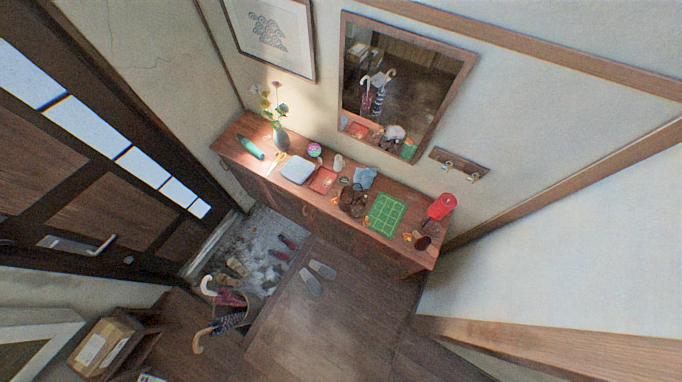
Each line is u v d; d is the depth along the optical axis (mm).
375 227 1269
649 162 646
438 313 1422
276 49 1060
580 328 603
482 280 1144
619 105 609
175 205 1656
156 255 1708
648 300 501
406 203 1343
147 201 1443
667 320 458
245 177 1695
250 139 1536
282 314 1836
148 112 1119
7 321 925
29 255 990
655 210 573
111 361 1336
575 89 629
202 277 2117
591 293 621
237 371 1665
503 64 668
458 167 1050
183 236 1866
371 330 1797
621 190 684
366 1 711
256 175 1514
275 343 1747
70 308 1213
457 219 1405
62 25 766
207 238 2163
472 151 960
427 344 1762
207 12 1113
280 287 1926
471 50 682
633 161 681
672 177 573
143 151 1286
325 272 1937
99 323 1345
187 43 1147
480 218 1283
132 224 1424
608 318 555
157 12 986
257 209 2435
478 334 953
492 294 1016
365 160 1413
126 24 916
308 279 1909
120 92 1047
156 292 1765
